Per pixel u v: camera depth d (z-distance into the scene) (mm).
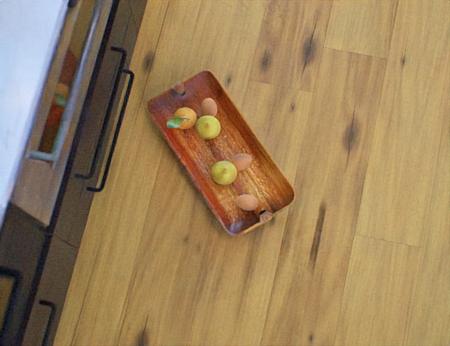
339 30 2171
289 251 2020
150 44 2160
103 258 2015
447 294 1994
